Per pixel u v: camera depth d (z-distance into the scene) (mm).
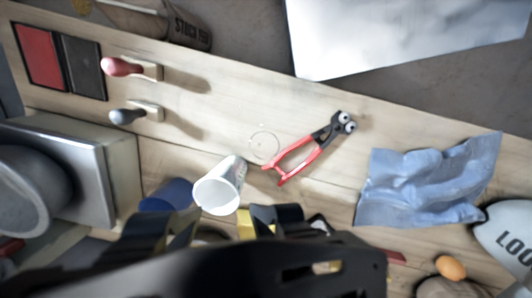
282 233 94
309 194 395
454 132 317
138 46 300
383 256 78
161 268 52
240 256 59
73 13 1081
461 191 328
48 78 321
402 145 334
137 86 328
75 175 296
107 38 299
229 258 58
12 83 631
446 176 349
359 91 1132
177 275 53
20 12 293
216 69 305
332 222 422
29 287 53
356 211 393
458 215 343
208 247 56
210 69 306
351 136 334
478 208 361
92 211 328
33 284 54
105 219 334
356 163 356
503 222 322
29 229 274
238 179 298
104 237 512
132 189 391
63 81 320
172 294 53
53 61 308
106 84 331
